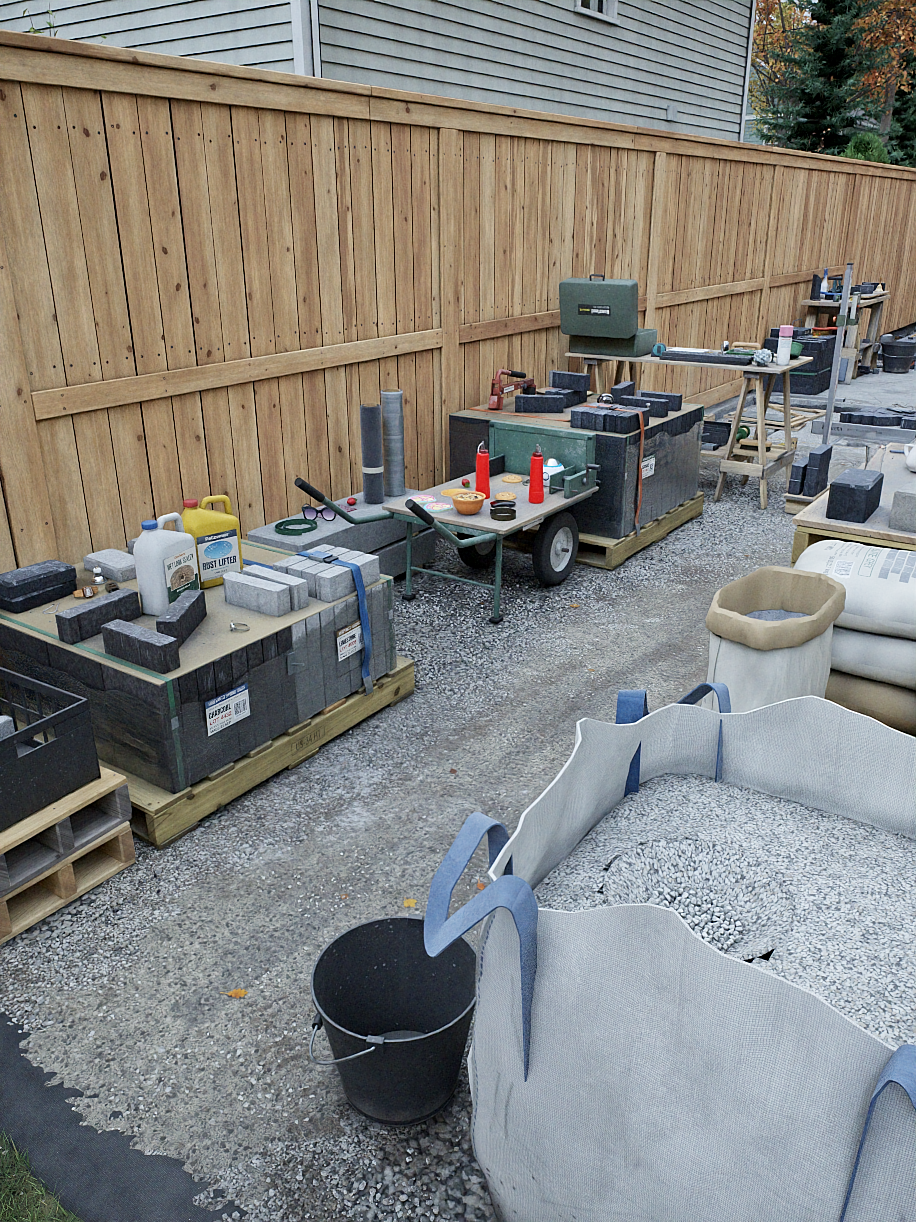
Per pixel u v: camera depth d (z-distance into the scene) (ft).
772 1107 3.631
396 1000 6.342
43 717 7.977
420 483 16.323
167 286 11.380
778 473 20.134
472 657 11.866
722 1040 3.669
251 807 8.875
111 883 7.876
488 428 15.531
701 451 18.161
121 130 10.477
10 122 9.494
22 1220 5.218
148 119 10.715
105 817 7.925
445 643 12.266
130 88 10.400
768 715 5.635
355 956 6.172
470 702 10.768
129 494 11.565
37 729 7.210
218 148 11.558
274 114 12.134
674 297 22.973
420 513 10.723
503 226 16.709
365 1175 5.473
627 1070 4.006
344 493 14.774
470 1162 5.545
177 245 11.374
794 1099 3.593
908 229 41.046
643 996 3.884
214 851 8.264
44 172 9.883
